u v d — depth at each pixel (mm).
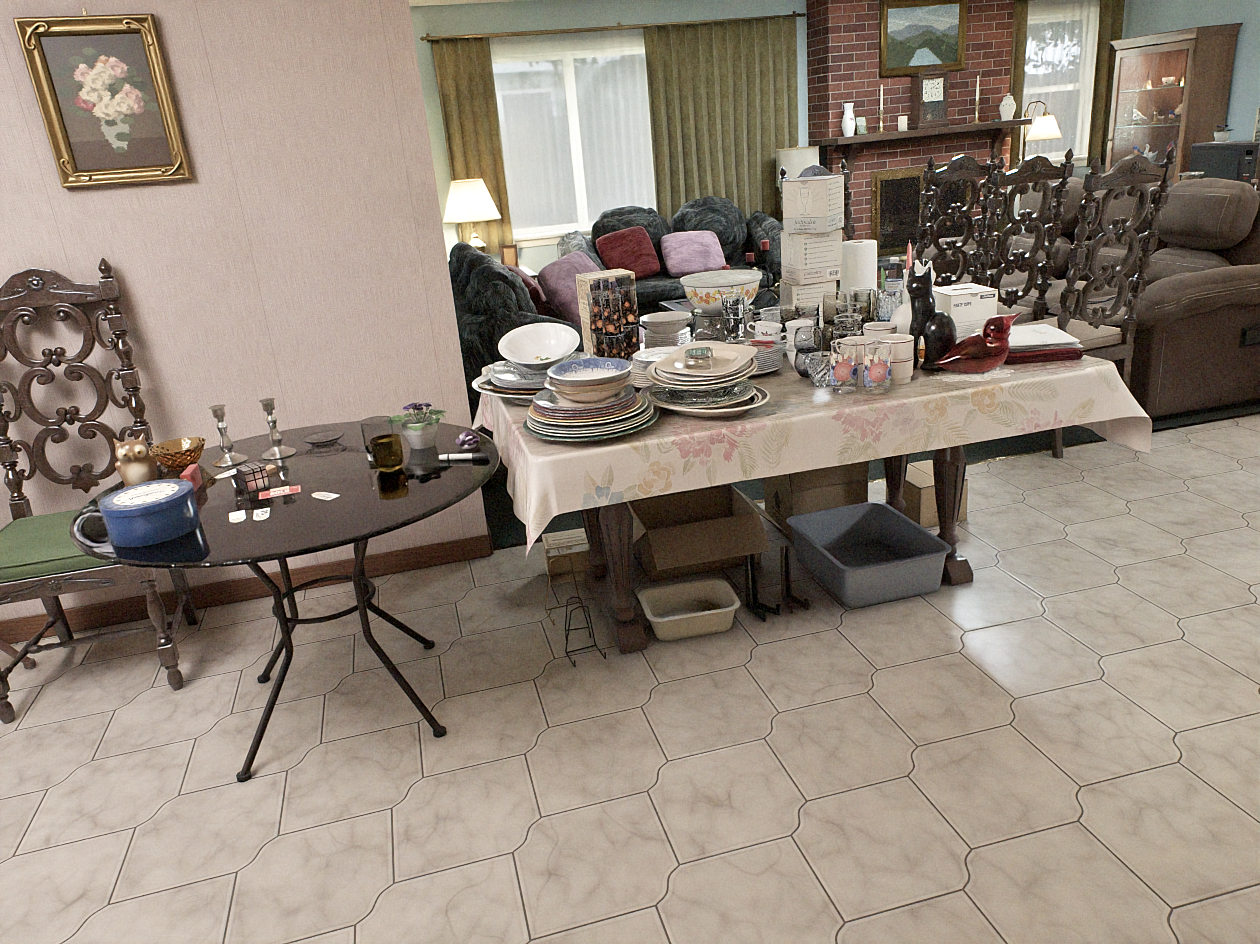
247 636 3207
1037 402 2628
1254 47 7325
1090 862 1977
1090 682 2569
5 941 2028
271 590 2478
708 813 2198
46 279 2958
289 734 2641
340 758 2516
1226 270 4329
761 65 7648
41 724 2805
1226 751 2271
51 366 3084
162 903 2084
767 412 2527
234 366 3223
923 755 2334
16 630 3292
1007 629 2854
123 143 2946
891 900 1920
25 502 3040
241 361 3224
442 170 7331
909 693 2583
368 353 3322
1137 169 3777
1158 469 3945
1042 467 4069
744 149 7779
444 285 3319
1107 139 8283
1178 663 2624
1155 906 1863
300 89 3027
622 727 2539
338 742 2585
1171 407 4428
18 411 2999
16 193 2920
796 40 7649
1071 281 3896
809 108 7889
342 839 2221
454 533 3604
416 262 3272
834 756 2356
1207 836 2024
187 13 2892
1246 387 4500
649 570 3326
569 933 1906
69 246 2996
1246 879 1912
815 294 3382
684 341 3197
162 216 3035
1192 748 2289
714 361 2643
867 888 1953
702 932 1881
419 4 6891
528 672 2839
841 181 3322
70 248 2998
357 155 3125
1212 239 4638
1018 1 8037
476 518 3608
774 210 8036
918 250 4993
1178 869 1945
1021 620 2897
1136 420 2724
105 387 3041
